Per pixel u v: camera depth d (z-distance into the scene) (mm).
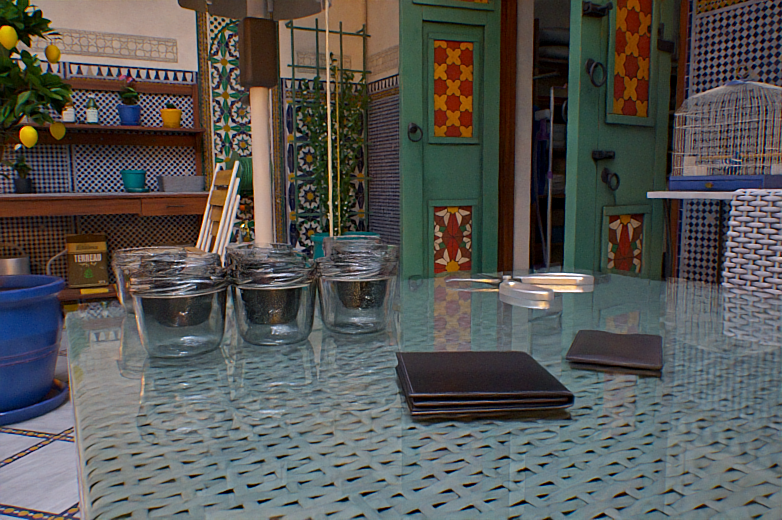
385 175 4999
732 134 2445
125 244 4447
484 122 3621
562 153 5359
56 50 2598
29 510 1756
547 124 4913
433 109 3513
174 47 4461
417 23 3415
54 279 2672
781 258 988
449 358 467
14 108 2353
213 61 4596
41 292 2426
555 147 4974
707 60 2516
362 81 4963
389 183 4948
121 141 4347
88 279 4190
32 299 2402
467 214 3673
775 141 2302
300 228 5048
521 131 3865
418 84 3457
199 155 4594
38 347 2453
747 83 2054
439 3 3432
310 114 4986
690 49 2579
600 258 2480
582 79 2310
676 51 2616
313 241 4730
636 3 2456
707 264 2575
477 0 3519
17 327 2368
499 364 452
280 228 4970
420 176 3523
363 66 5023
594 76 2349
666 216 2227
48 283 2712
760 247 1020
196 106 4548
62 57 4146
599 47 2350
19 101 2311
